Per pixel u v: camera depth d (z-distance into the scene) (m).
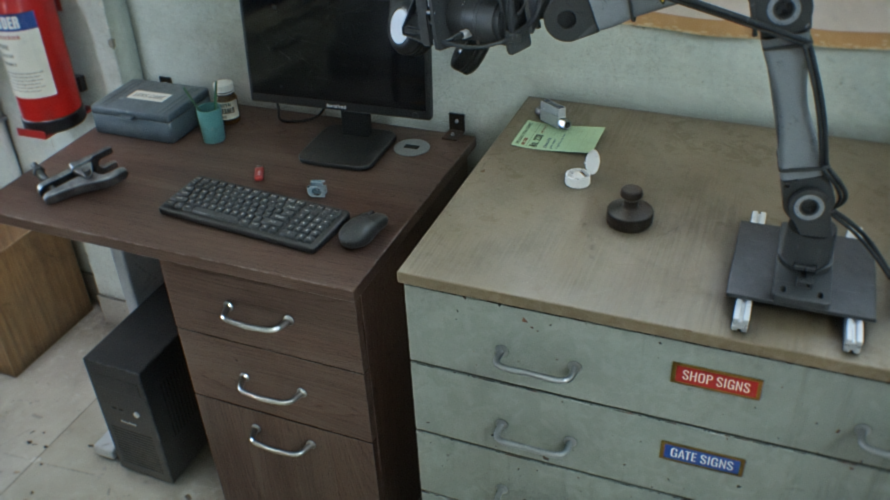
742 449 1.223
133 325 2.033
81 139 1.968
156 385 1.956
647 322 1.163
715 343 1.138
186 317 1.682
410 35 1.236
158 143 1.928
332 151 1.825
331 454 1.738
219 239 1.590
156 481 2.109
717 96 1.639
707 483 1.283
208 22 2.004
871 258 1.208
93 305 2.718
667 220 1.364
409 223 1.614
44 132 2.036
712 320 1.158
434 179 1.731
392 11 1.292
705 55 1.606
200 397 1.809
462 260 1.302
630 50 1.658
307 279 1.473
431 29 1.180
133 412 1.980
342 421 1.667
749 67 1.586
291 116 2.005
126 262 2.093
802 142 1.077
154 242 1.593
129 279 2.118
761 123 1.634
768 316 1.158
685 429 1.244
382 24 1.646
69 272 2.576
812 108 1.580
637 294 1.213
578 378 1.270
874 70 1.502
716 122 1.634
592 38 1.674
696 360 1.172
